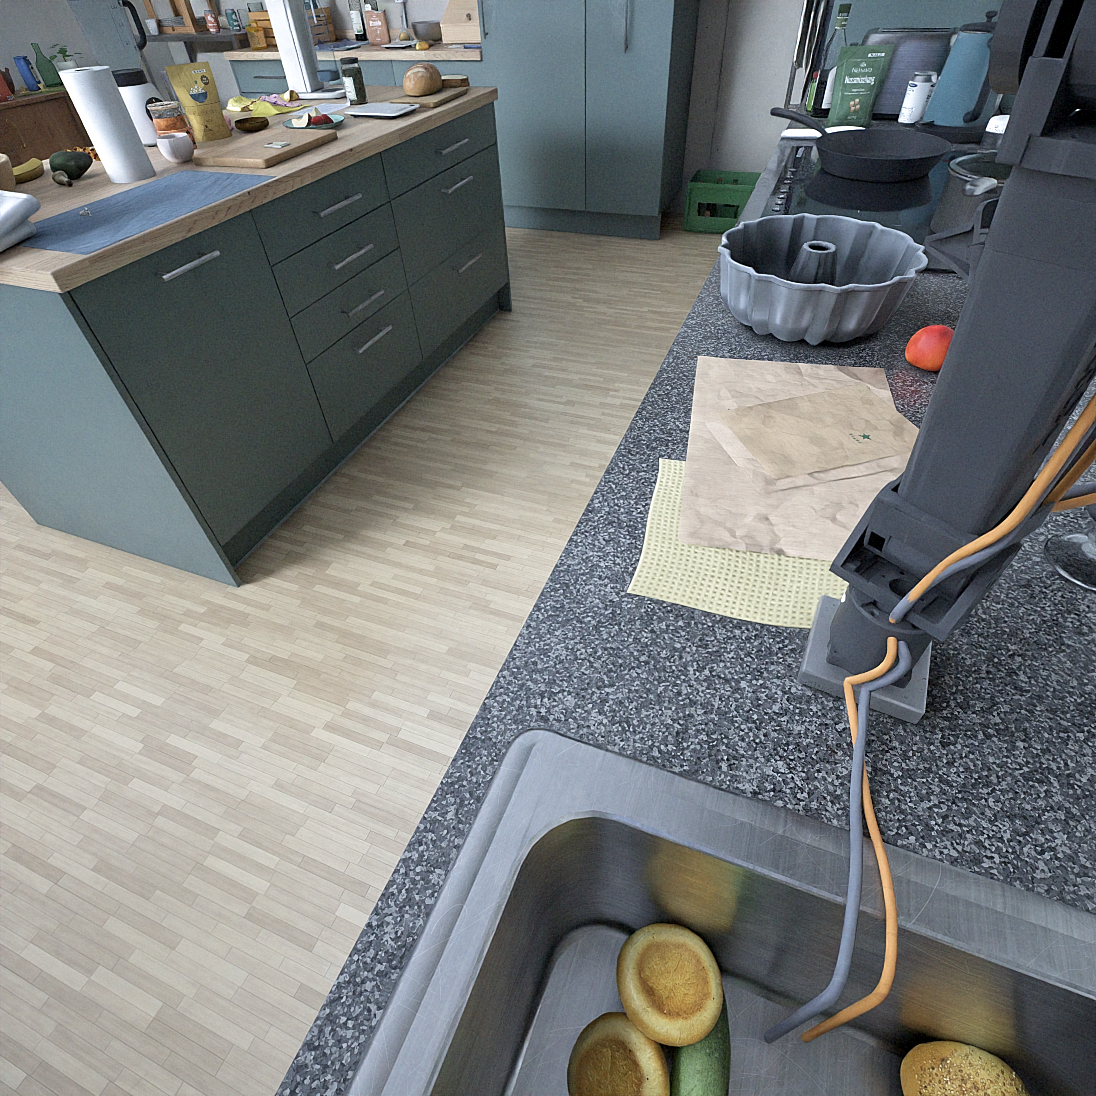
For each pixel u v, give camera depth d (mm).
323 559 1869
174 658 1626
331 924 1164
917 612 384
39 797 1368
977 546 324
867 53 1567
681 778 404
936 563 366
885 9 1763
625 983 425
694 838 379
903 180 1304
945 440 314
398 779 1362
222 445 1628
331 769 1386
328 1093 303
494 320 3012
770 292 773
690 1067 420
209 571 1795
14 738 1476
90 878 1241
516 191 3763
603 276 3348
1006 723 426
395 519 1987
